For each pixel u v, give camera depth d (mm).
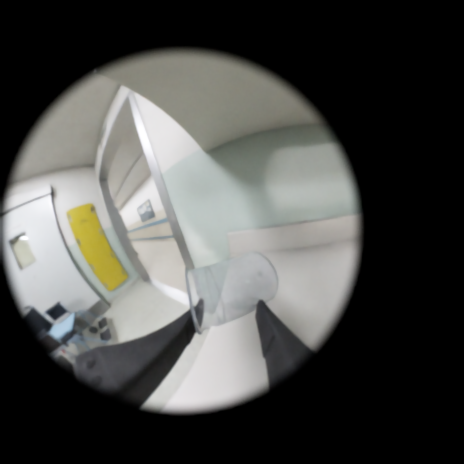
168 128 223
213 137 144
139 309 906
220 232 311
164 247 3006
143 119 236
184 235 415
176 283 1287
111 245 1285
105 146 516
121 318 748
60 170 461
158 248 3102
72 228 738
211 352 60
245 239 246
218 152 198
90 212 992
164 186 353
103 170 855
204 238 361
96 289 894
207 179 258
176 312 797
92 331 409
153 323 687
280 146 90
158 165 329
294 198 124
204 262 416
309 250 102
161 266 1914
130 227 5218
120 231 1308
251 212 222
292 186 117
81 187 841
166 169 319
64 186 587
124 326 631
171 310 837
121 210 5140
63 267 528
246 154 159
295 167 89
